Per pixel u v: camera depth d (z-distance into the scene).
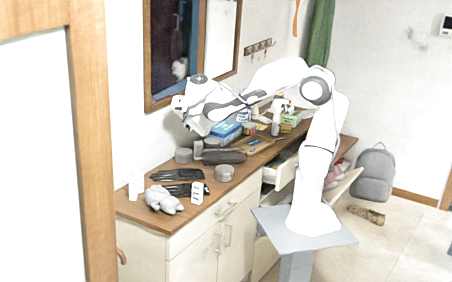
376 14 3.618
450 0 3.357
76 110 1.127
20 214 1.085
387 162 3.817
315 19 3.338
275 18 3.034
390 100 3.804
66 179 1.184
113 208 1.355
